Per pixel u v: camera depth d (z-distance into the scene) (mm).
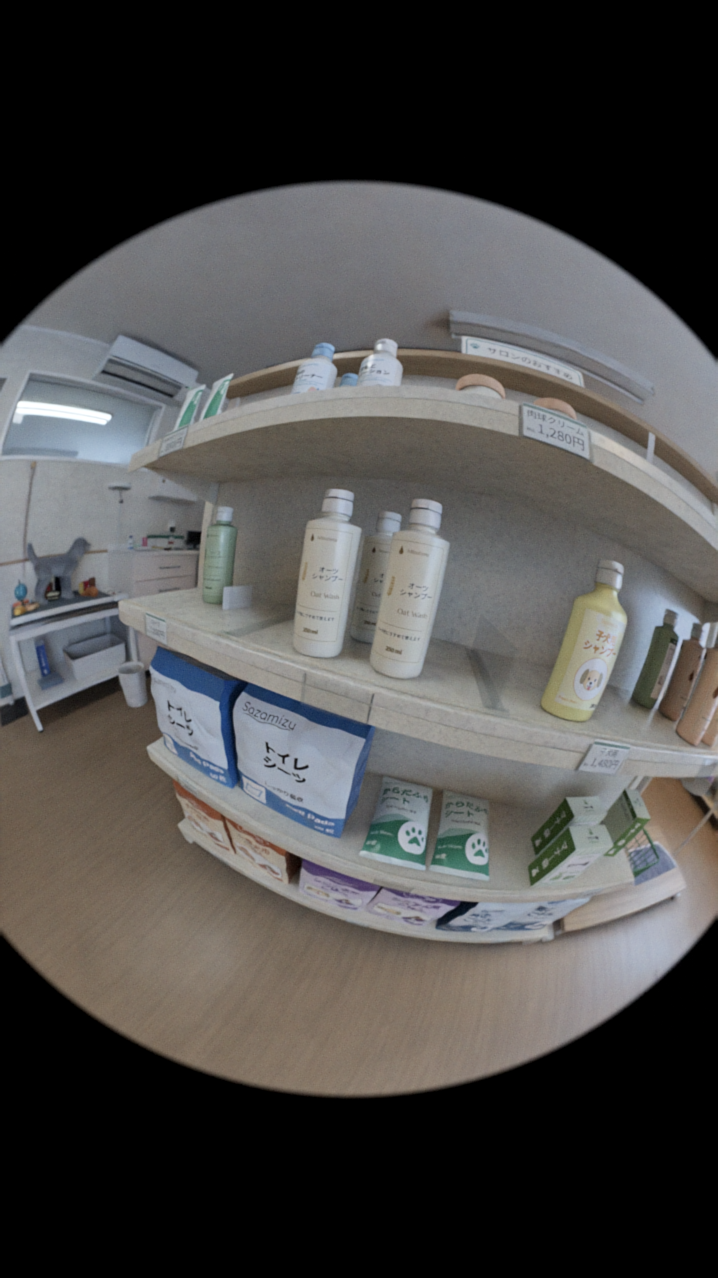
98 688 1134
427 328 696
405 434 209
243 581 508
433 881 282
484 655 363
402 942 379
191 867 495
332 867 319
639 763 139
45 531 724
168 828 593
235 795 400
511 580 353
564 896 200
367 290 460
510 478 240
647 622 268
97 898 219
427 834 378
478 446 193
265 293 441
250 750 355
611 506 177
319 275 352
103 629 1359
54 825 322
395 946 367
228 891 464
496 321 471
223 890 462
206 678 370
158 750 437
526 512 317
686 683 168
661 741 141
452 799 432
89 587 1010
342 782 314
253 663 250
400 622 222
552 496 237
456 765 457
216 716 363
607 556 280
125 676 1045
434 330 700
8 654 599
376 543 289
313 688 233
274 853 417
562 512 271
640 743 143
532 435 122
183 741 401
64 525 848
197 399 236
